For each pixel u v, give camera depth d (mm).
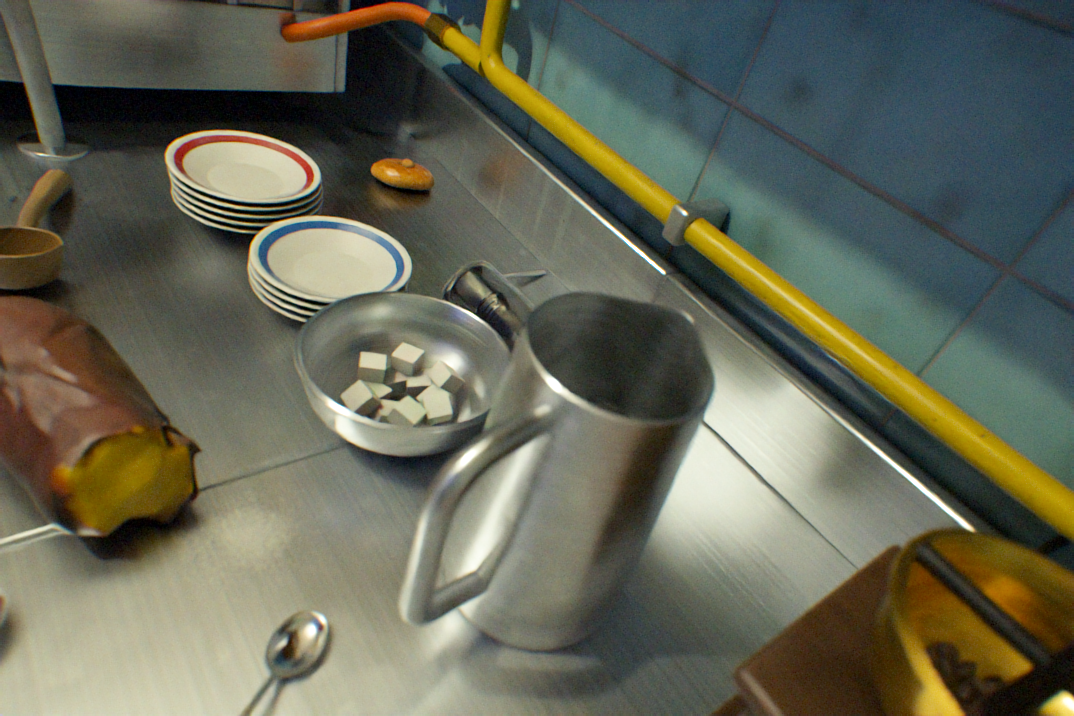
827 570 443
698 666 367
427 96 714
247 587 334
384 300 446
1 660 288
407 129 761
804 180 436
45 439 311
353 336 444
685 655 369
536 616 325
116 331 434
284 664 310
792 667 259
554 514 285
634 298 547
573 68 570
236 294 489
